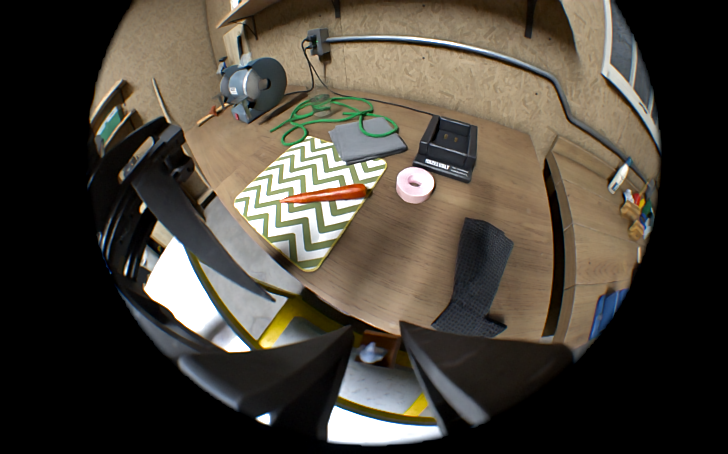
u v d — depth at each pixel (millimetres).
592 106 245
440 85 547
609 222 154
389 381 321
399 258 238
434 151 362
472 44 408
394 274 220
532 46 303
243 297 748
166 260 158
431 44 472
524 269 184
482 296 161
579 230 199
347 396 240
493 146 422
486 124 506
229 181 360
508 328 119
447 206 301
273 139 484
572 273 146
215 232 1099
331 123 528
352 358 428
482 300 155
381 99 644
